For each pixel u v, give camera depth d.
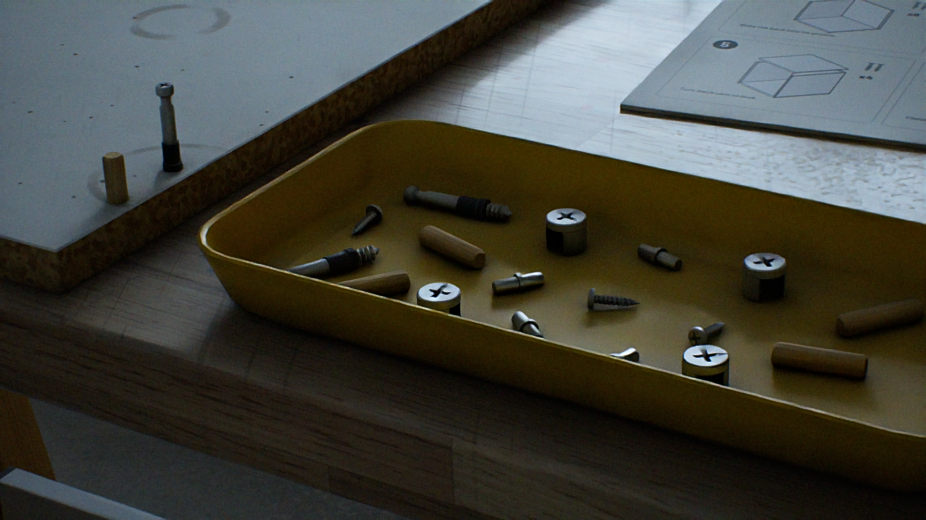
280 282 0.729
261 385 0.720
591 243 0.792
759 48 0.966
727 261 0.774
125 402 0.760
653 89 0.928
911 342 0.717
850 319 0.718
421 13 0.977
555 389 0.689
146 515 1.573
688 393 0.655
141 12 0.992
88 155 0.847
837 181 0.842
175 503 2.148
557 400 0.695
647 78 0.939
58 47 0.956
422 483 0.697
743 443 0.657
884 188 0.835
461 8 0.981
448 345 0.703
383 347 0.723
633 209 0.797
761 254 0.751
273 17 0.980
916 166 0.852
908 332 0.723
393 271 0.763
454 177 0.835
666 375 0.656
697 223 0.784
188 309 0.766
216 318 0.760
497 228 0.807
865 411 0.678
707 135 0.887
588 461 0.666
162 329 0.754
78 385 0.770
